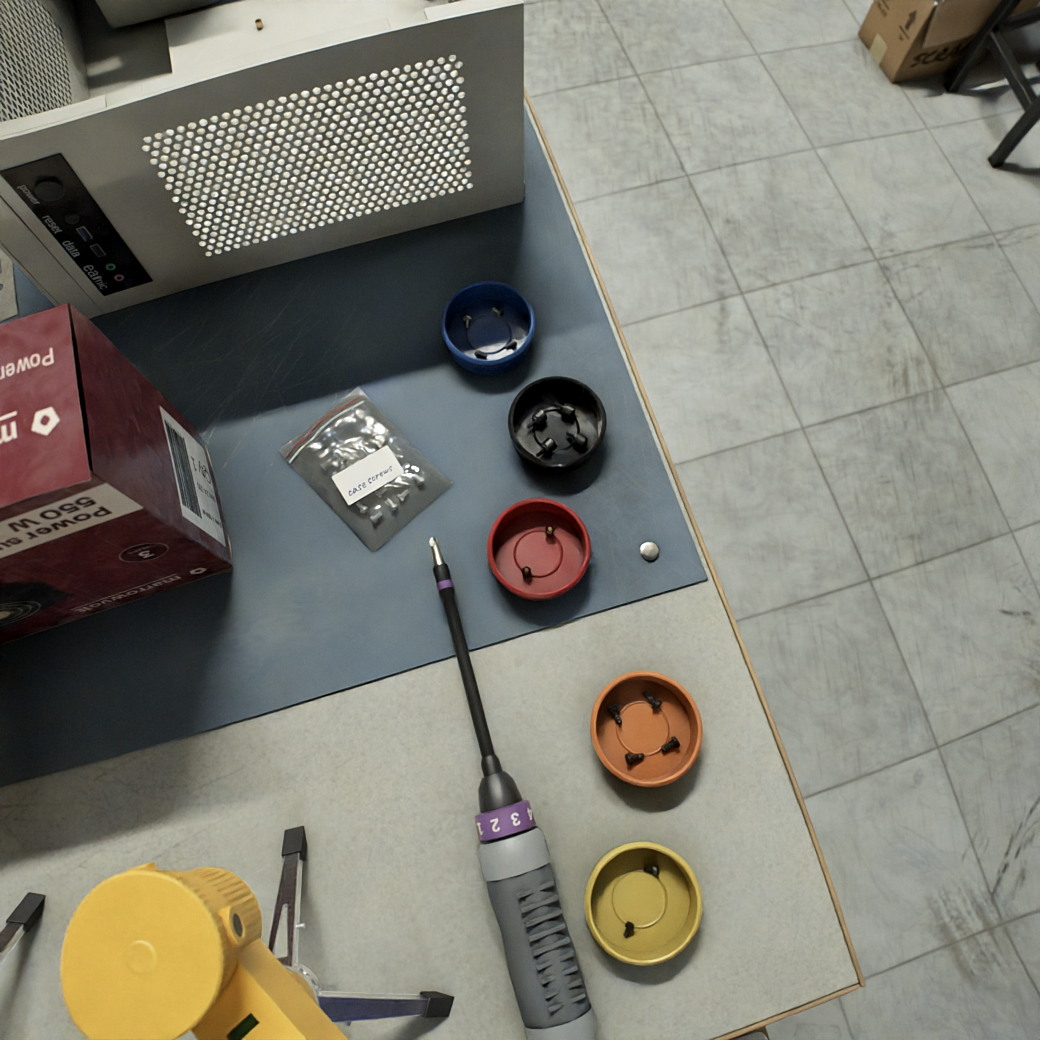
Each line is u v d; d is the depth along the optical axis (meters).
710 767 0.484
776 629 1.289
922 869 1.170
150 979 0.300
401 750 0.489
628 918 0.455
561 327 0.577
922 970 1.124
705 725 0.492
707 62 1.667
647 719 0.489
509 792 0.453
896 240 1.521
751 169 1.574
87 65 0.665
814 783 1.214
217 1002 0.325
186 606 0.516
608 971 0.449
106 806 0.479
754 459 1.380
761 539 1.336
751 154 1.586
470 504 0.536
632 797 0.479
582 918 0.459
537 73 1.656
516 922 0.424
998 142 1.606
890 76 1.648
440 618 0.512
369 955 0.453
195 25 0.653
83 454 0.349
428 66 0.463
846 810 1.201
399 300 0.585
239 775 0.485
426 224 0.603
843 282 1.490
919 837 1.185
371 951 0.454
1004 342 1.452
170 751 0.489
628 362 0.571
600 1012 0.442
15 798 0.479
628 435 0.551
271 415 0.557
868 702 1.251
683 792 0.480
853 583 1.311
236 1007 0.325
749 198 1.551
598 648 0.507
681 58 1.671
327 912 0.460
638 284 1.491
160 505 0.416
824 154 1.587
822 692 1.257
